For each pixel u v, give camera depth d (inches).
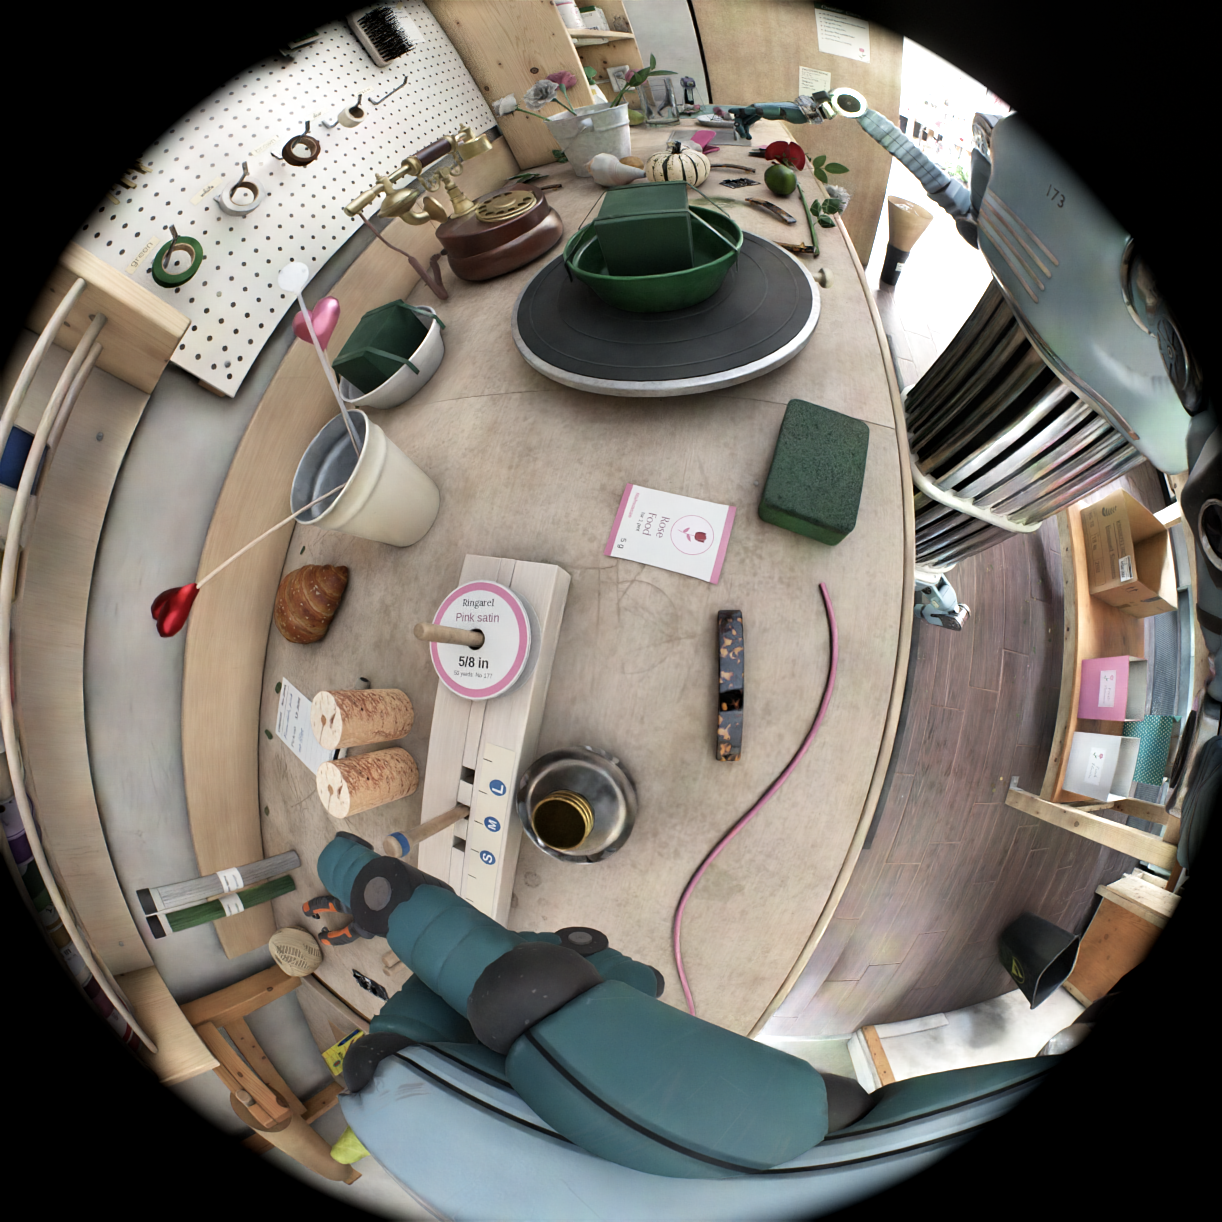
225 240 4.91
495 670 8.90
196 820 9.51
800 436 8.52
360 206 7.96
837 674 8.60
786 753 8.63
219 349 7.86
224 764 11.81
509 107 9.35
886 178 22.18
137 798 6.77
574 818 7.54
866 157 20.03
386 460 9.39
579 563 10.85
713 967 7.84
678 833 8.97
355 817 11.71
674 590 10.05
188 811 9.29
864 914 31.71
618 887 9.06
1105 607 19.23
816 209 9.68
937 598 28.60
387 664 12.16
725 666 8.89
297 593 11.73
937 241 39.70
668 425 10.85
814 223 10.32
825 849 7.84
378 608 12.65
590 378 10.00
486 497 12.09
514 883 9.80
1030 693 29.58
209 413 9.35
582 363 10.12
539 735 10.36
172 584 9.55
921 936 27.61
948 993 21.44
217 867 9.97
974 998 18.16
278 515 14.13
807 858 7.92
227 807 11.57
